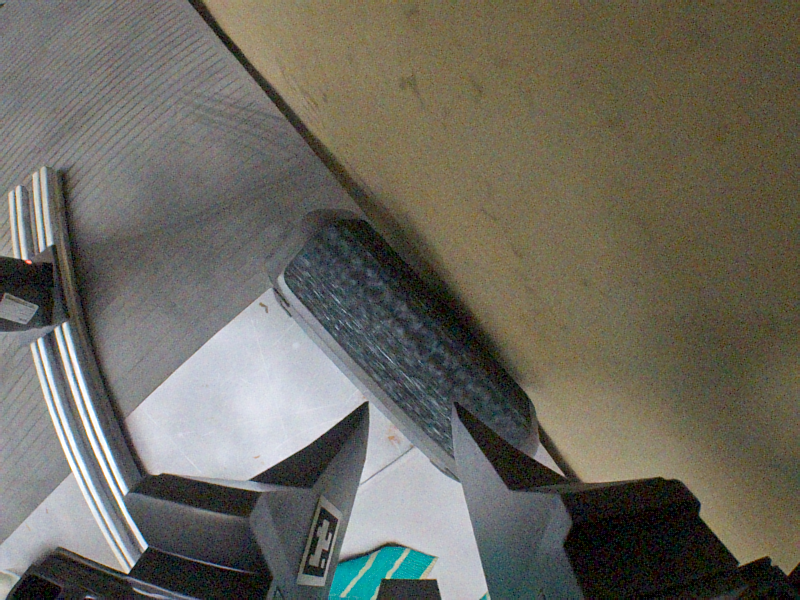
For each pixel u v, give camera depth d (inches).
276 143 8.93
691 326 2.00
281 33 5.14
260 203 8.83
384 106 4.15
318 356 8.75
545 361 5.63
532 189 2.81
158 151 8.65
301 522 2.28
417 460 8.70
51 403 7.25
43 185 7.51
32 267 6.58
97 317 8.31
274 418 8.58
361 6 2.69
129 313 8.38
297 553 2.17
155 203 8.58
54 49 8.49
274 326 8.70
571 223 2.64
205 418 8.44
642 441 3.86
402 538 8.55
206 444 8.40
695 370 2.19
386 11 2.48
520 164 2.70
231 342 8.60
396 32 2.64
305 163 8.94
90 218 8.40
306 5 3.52
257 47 7.47
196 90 8.84
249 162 8.86
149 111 8.68
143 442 8.24
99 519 7.17
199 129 8.77
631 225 2.02
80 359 7.53
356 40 3.32
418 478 8.68
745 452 1.99
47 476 7.82
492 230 4.14
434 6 2.01
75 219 8.34
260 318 8.69
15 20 8.36
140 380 8.34
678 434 2.91
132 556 7.23
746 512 2.29
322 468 2.85
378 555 8.09
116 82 8.63
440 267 7.85
